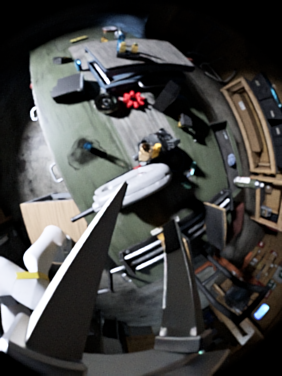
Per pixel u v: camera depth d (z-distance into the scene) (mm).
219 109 927
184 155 391
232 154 467
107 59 171
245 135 975
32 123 691
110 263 1066
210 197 458
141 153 265
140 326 1655
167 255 82
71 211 480
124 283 1157
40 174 809
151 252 426
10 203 786
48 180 833
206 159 420
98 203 229
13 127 639
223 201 474
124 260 389
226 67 519
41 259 281
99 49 150
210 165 428
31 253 270
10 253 573
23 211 437
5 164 702
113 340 769
